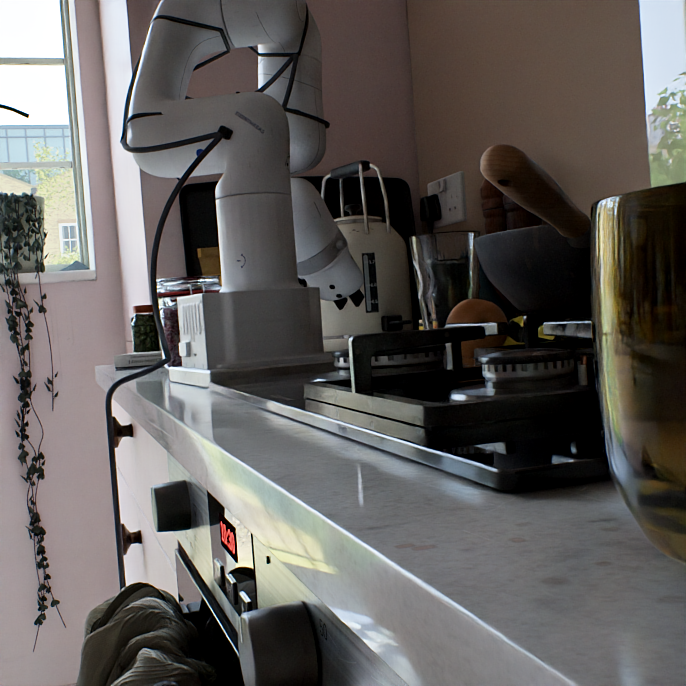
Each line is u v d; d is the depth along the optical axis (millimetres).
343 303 1216
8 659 2186
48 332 2194
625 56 1172
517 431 397
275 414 614
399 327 1421
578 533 252
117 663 652
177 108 971
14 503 2187
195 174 997
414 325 1781
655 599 194
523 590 206
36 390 2200
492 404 434
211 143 934
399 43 1821
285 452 440
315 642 389
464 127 1621
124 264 2129
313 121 1129
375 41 1806
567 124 1310
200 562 698
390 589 239
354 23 1793
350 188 1788
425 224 1816
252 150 947
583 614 188
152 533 1094
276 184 959
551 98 1345
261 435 510
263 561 477
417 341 539
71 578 2227
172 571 921
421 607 219
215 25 1075
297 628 386
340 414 513
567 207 661
